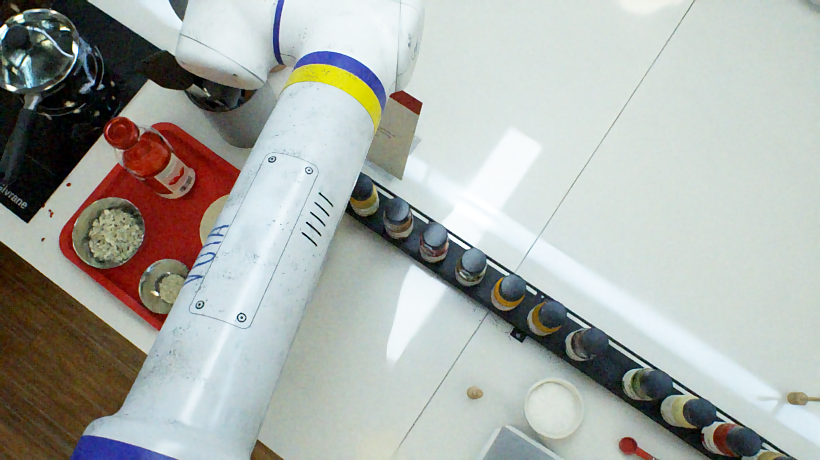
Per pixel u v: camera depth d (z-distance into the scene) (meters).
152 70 0.917
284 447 1.028
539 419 1.000
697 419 0.903
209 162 1.134
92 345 2.026
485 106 1.157
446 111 1.157
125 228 1.086
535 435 1.021
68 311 2.054
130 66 1.193
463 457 1.016
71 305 2.058
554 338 1.041
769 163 1.116
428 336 1.063
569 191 1.115
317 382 1.050
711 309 1.060
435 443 1.022
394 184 1.127
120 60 1.196
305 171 0.542
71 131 1.165
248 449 0.460
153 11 1.224
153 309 1.045
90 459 0.405
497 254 1.092
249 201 0.523
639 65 1.168
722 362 1.039
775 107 1.141
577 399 0.995
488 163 1.131
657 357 1.044
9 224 1.130
